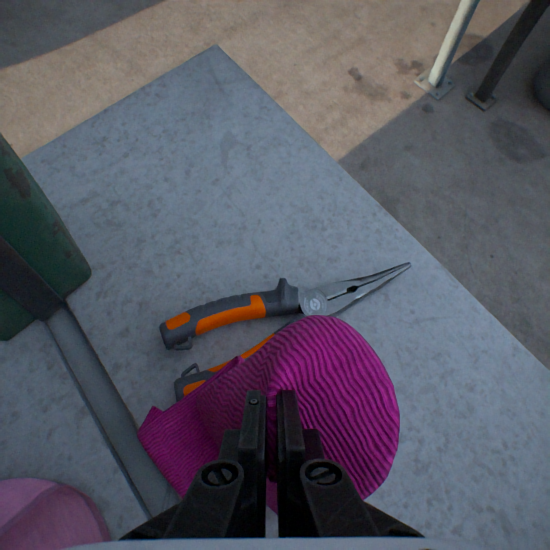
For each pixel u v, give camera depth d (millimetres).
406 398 310
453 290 352
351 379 134
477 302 348
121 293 337
